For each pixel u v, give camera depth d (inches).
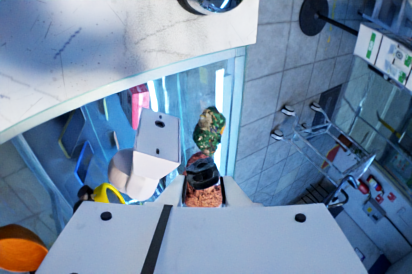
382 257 142.59
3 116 8.18
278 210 4.75
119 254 3.54
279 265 3.33
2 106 7.91
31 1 6.16
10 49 6.79
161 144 10.88
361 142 205.04
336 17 71.65
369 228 156.13
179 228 4.27
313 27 67.44
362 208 153.85
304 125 104.80
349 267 3.03
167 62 11.40
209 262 3.48
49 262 3.09
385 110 200.36
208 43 11.85
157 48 10.63
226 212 4.75
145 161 10.33
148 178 11.66
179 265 3.41
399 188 125.14
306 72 82.91
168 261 3.48
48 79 8.64
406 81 43.00
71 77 9.24
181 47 11.24
